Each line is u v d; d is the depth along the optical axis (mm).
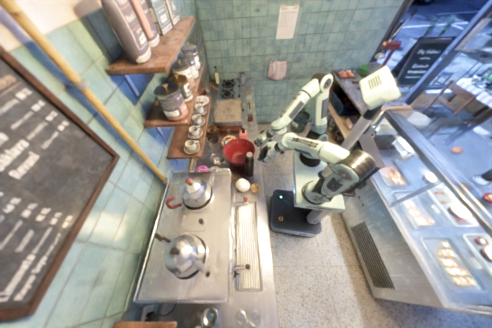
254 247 1048
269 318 868
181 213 764
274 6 1774
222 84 2199
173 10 832
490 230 767
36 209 362
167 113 736
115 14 466
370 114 736
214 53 2144
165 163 978
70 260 437
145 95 800
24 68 345
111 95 594
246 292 938
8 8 309
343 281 1648
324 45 2078
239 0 1734
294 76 2398
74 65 465
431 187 1012
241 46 2081
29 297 346
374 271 1480
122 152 636
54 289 399
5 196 316
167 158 985
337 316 1499
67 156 429
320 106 1008
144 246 751
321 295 1593
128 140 614
